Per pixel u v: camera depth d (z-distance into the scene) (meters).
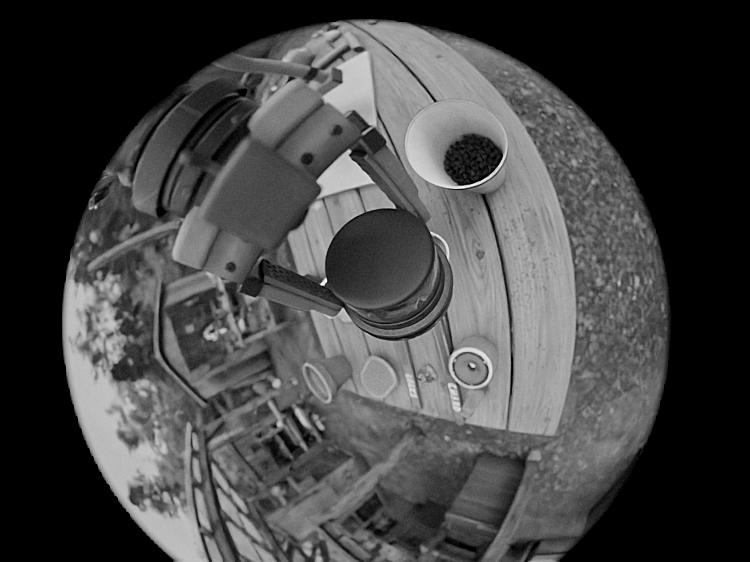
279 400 6.029
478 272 0.245
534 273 0.190
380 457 2.551
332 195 0.367
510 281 0.217
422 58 0.106
